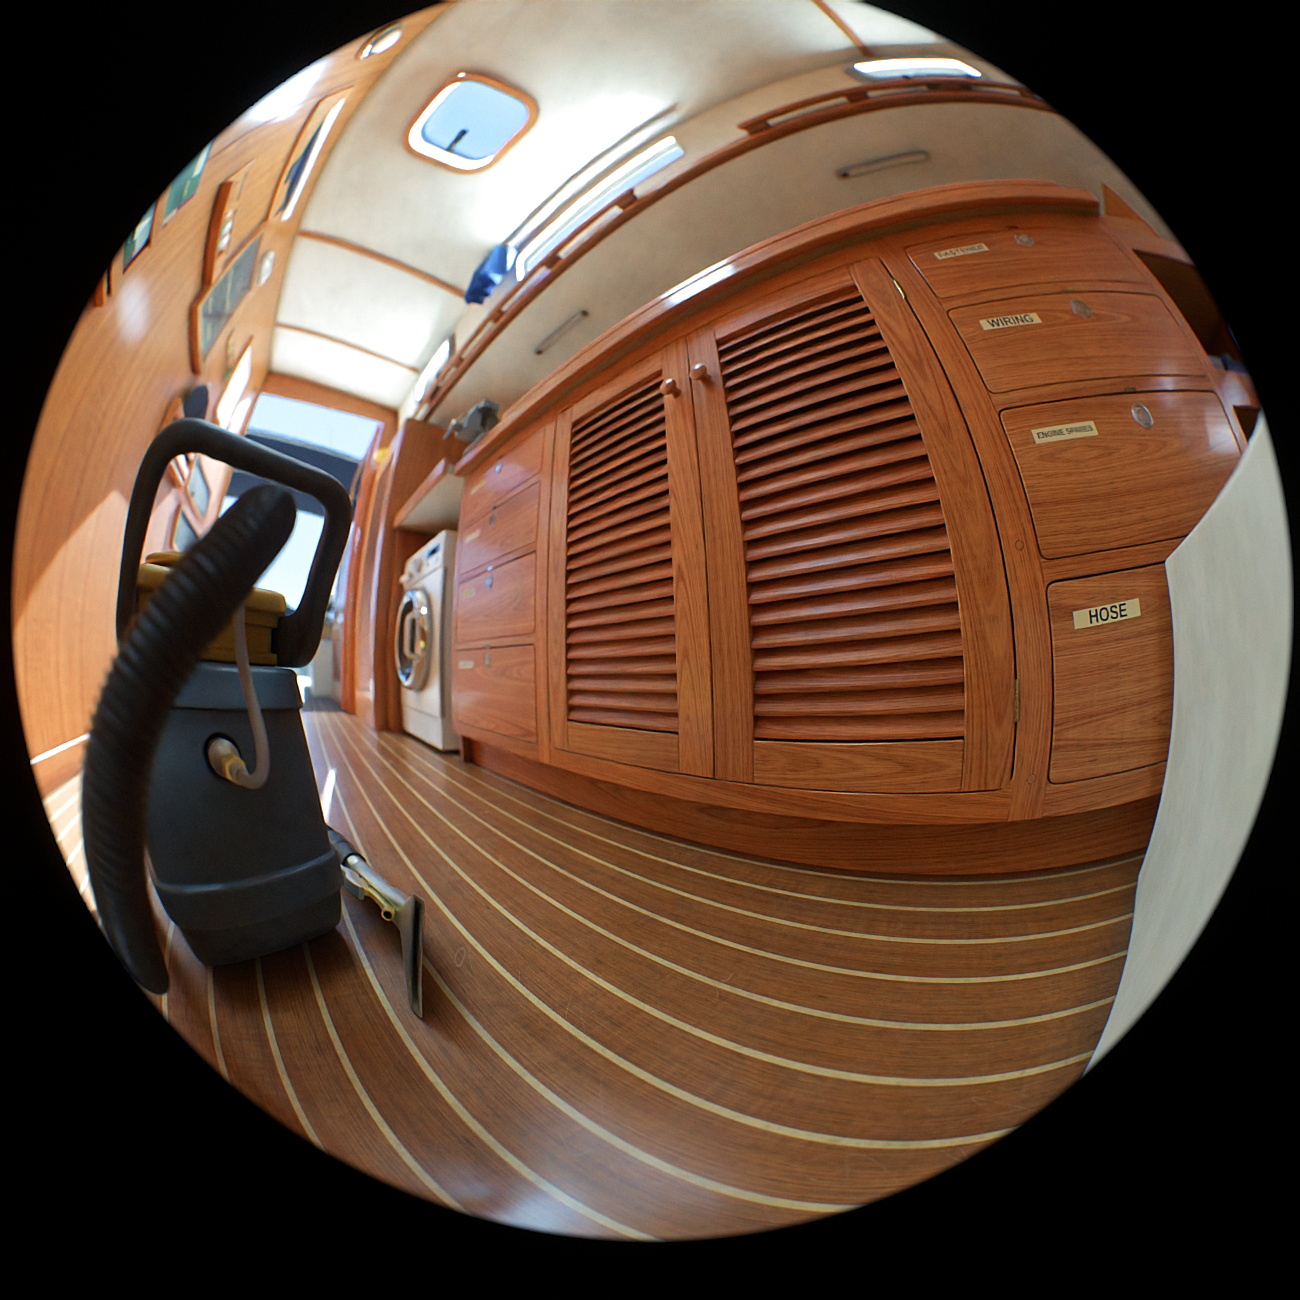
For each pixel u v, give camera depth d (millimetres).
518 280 1135
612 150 694
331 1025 90
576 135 622
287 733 216
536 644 755
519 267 1134
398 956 208
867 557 386
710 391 538
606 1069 127
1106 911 92
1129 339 124
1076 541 228
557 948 273
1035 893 190
